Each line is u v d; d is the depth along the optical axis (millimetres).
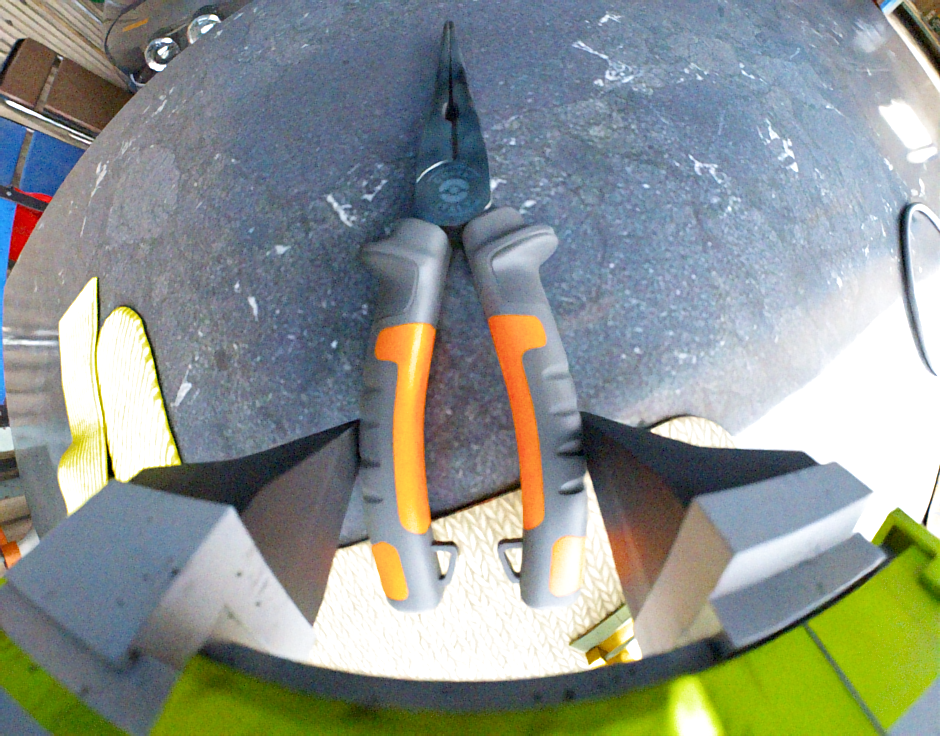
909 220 98
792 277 106
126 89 640
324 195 111
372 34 112
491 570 104
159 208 113
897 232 104
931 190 103
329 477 70
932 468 101
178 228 112
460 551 105
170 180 113
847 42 106
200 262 112
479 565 104
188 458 110
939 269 102
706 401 106
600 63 109
